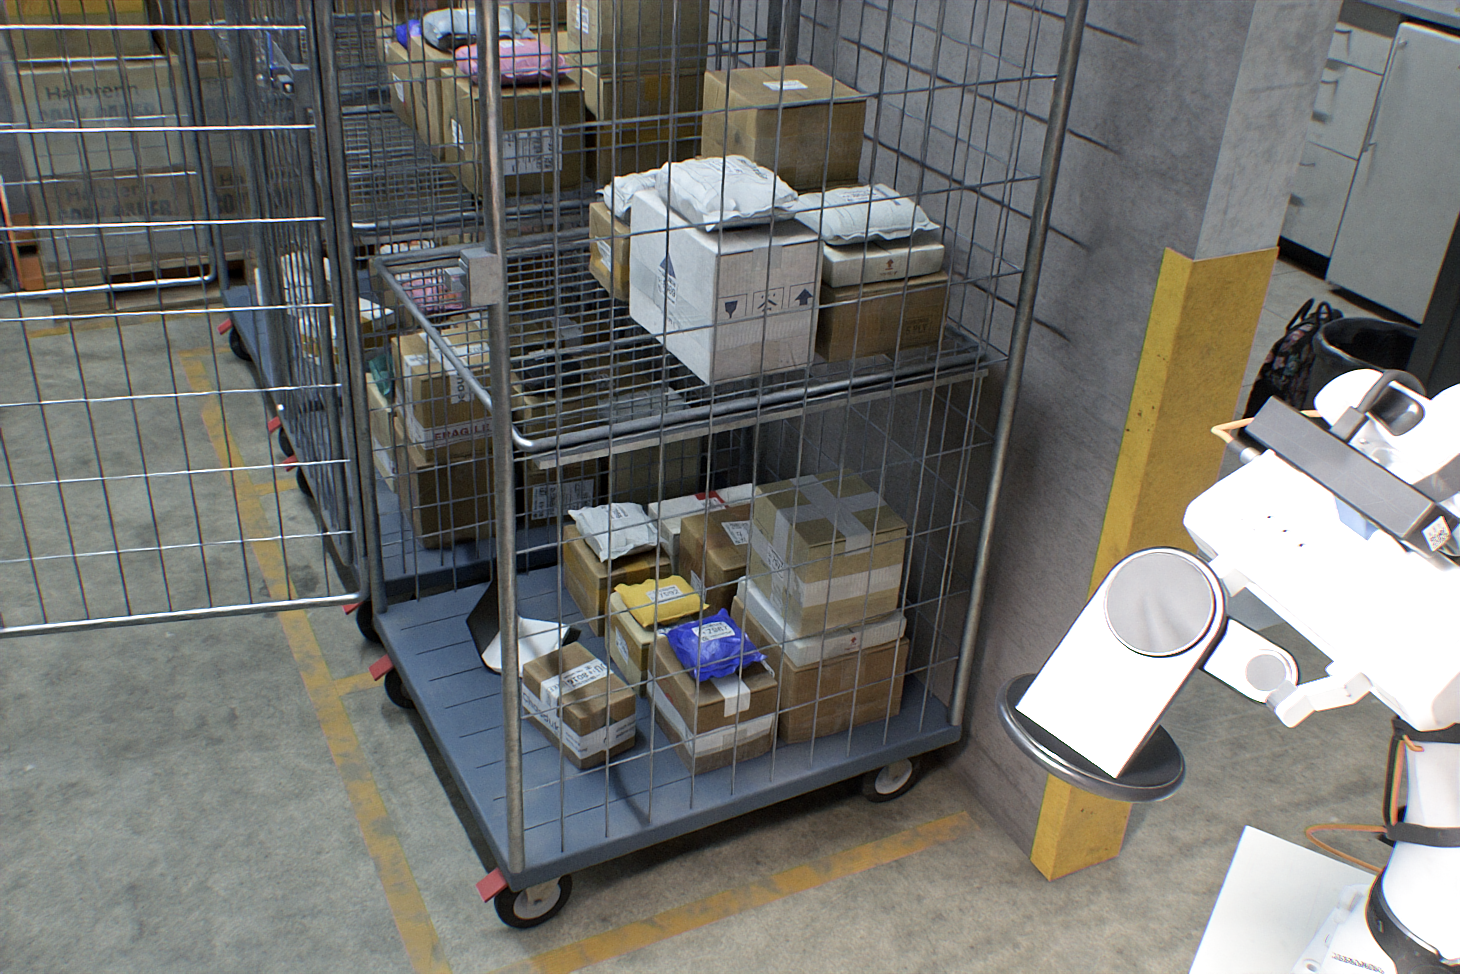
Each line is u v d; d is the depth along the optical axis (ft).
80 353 12.661
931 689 8.126
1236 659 2.734
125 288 12.195
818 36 8.321
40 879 7.519
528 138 7.906
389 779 8.273
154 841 7.781
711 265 6.070
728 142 7.107
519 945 7.294
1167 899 7.792
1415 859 3.649
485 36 4.842
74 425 11.574
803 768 7.593
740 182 6.241
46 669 8.965
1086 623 2.848
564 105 8.142
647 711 7.925
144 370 12.450
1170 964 7.410
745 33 9.106
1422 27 13.806
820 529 7.302
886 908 7.628
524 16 9.232
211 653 9.177
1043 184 6.362
